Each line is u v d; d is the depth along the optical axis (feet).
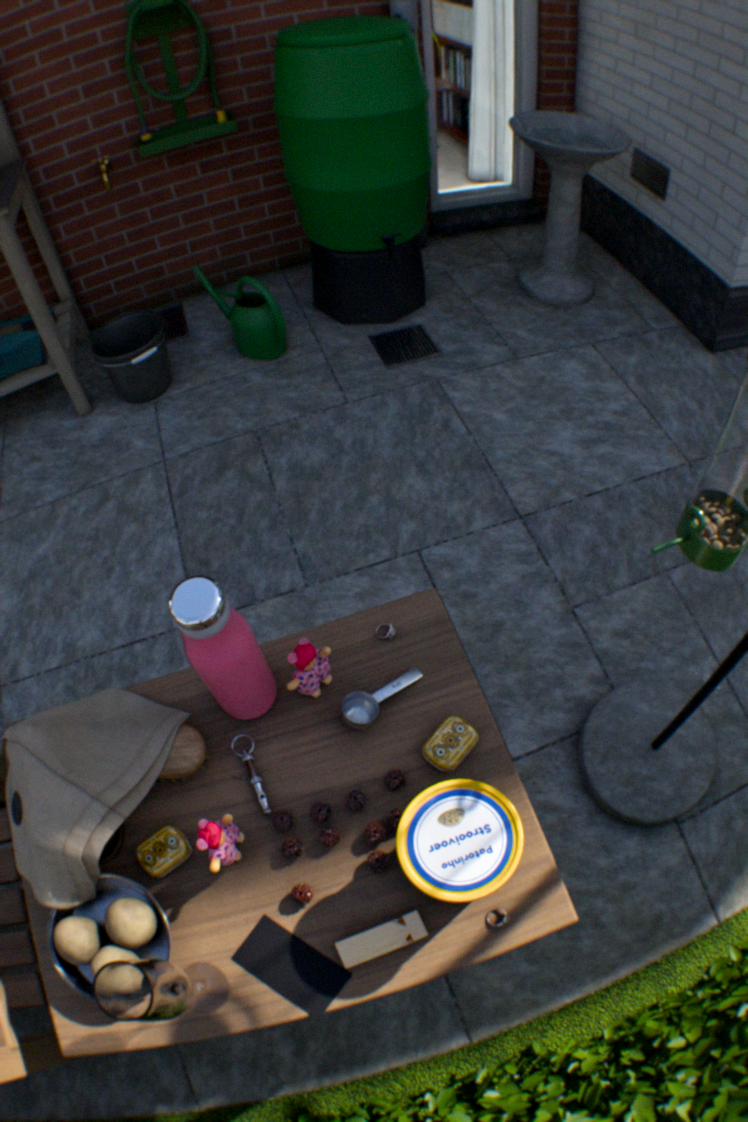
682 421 6.307
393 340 7.251
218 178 6.944
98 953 1.871
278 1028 3.769
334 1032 3.734
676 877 4.042
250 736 2.475
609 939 3.882
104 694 2.604
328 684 2.563
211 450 6.591
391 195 5.984
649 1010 3.528
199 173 6.804
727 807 4.251
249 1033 3.755
